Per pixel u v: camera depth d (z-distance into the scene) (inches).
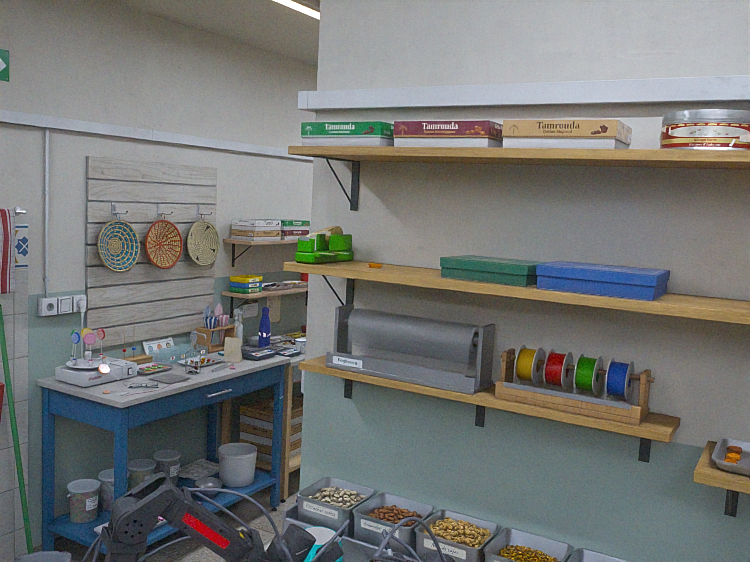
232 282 174.37
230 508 166.97
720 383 63.82
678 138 56.18
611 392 64.53
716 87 61.13
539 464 72.74
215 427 175.28
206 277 170.46
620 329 67.83
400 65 77.52
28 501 136.17
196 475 164.01
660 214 65.37
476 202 74.20
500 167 72.65
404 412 80.18
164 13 148.06
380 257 80.36
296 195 197.69
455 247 75.71
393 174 78.84
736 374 63.13
